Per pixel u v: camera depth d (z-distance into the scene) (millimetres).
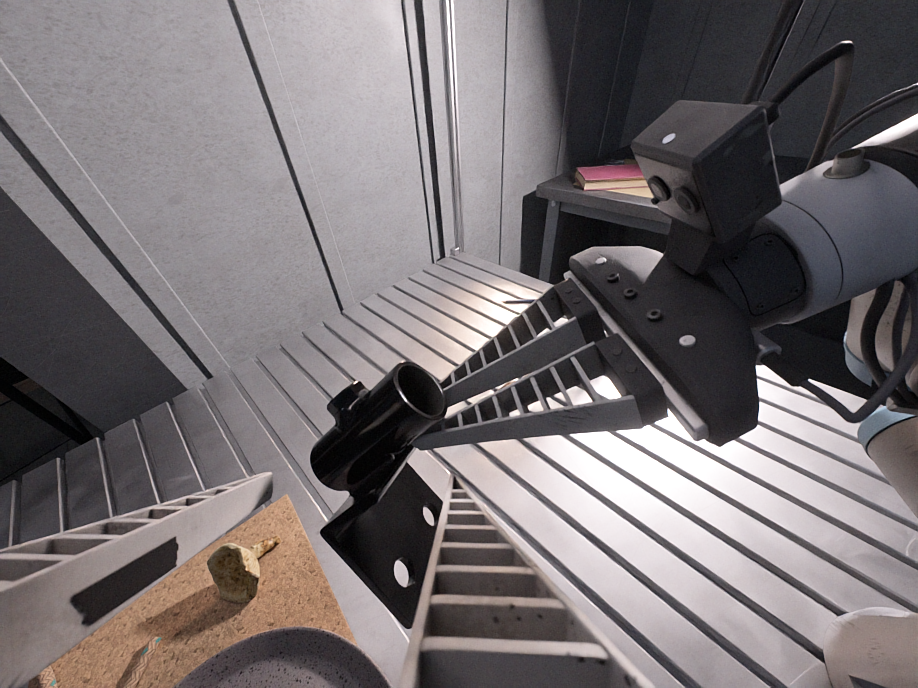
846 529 365
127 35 409
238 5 458
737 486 401
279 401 559
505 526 386
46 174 414
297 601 344
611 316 187
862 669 259
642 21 1121
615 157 1208
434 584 77
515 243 1188
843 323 1183
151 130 458
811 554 345
